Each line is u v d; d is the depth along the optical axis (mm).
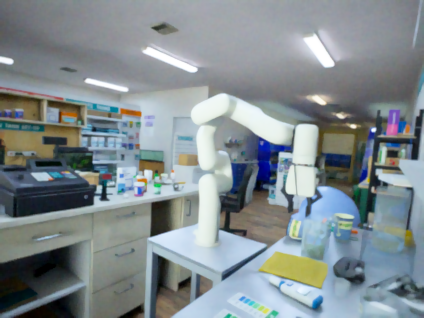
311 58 3930
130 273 1776
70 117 3248
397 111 2993
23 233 1220
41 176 1382
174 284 2242
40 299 1367
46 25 3337
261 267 862
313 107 8283
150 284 1154
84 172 3065
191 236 1224
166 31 3282
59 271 1667
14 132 2902
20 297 1332
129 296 1788
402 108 7330
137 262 1818
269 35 3234
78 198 1424
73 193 1399
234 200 3782
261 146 7923
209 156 1111
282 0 2443
